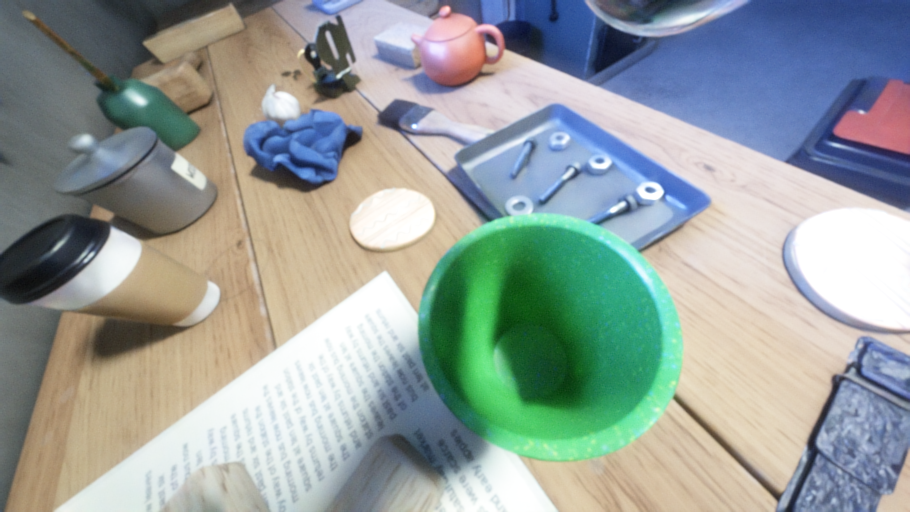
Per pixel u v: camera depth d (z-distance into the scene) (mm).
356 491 134
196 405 209
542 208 238
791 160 740
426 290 103
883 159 632
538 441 74
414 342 198
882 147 621
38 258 159
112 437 209
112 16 871
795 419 141
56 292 167
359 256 254
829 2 1723
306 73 505
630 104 290
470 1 1905
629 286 98
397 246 244
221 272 279
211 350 232
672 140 253
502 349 180
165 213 306
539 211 237
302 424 184
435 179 288
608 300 113
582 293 129
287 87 489
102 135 516
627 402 80
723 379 155
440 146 315
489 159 284
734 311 172
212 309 252
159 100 406
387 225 257
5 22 477
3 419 224
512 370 173
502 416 92
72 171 275
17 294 160
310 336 217
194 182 322
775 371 153
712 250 194
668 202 216
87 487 190
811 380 148
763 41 1652
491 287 141
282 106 381
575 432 79
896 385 137
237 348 228
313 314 231
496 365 176
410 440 167
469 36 332
